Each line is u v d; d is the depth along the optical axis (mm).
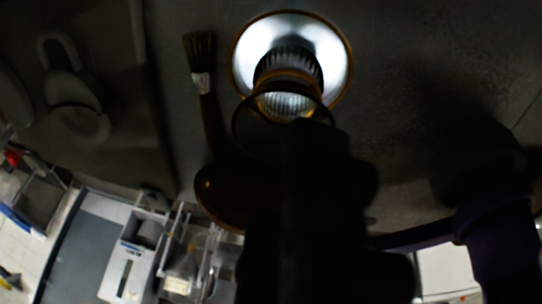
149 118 245
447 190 236
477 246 176
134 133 266
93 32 166
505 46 138
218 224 296
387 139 253
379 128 243
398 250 274
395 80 198
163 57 208
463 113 207
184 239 2271
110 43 176
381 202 350
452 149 227
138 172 333
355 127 247
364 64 192
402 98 211
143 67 201
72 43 161
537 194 219
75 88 204
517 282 119
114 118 222
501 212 161
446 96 197
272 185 278
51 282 1612
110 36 171
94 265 1922
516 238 138
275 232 90
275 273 76
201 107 233
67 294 1604
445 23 146
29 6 132
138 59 190
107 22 160
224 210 267
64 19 152
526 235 130
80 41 173
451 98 198
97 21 158
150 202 389
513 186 157
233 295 1948
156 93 242
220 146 283
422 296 1526
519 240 134
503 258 144
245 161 311
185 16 176
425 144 249
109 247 2104
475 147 200
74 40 171
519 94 167
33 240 1756
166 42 196
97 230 2191
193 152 311
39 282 1487
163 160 303
